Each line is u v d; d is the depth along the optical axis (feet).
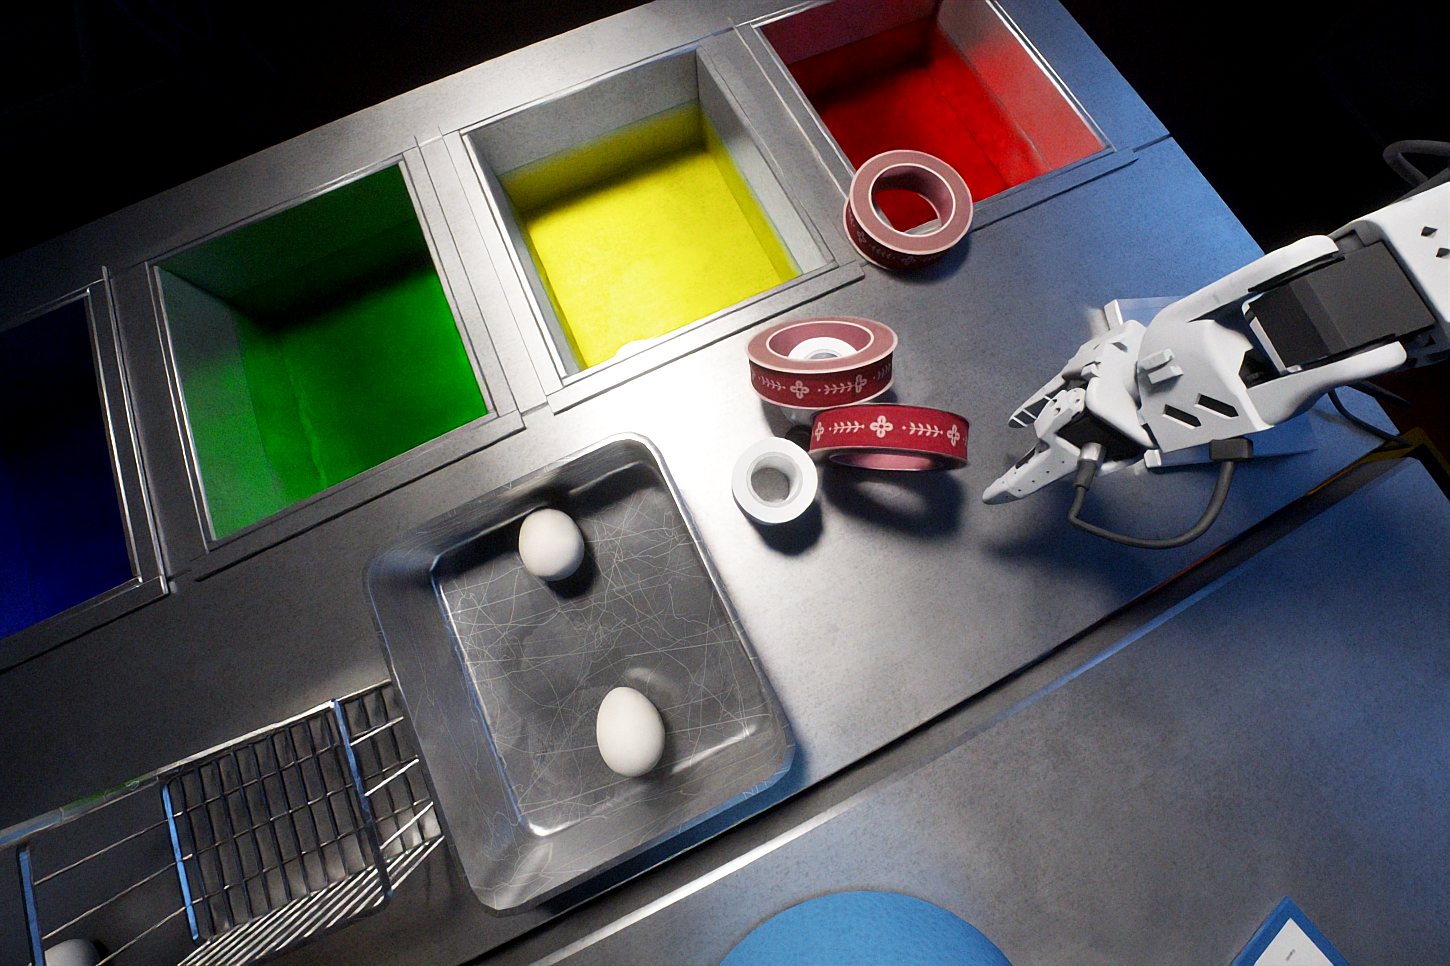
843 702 1.036
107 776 0.983
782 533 1.113
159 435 1.150
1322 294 0.468
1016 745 1.018
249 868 0.950
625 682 1.032
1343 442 1.170
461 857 0.796
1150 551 1.109
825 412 0.924
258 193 1.303
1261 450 1.117
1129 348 0.720
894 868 0.965
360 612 1.066
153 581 1.061
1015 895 0.954
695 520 1.118
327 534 1.102
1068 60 1.426
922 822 0.985
